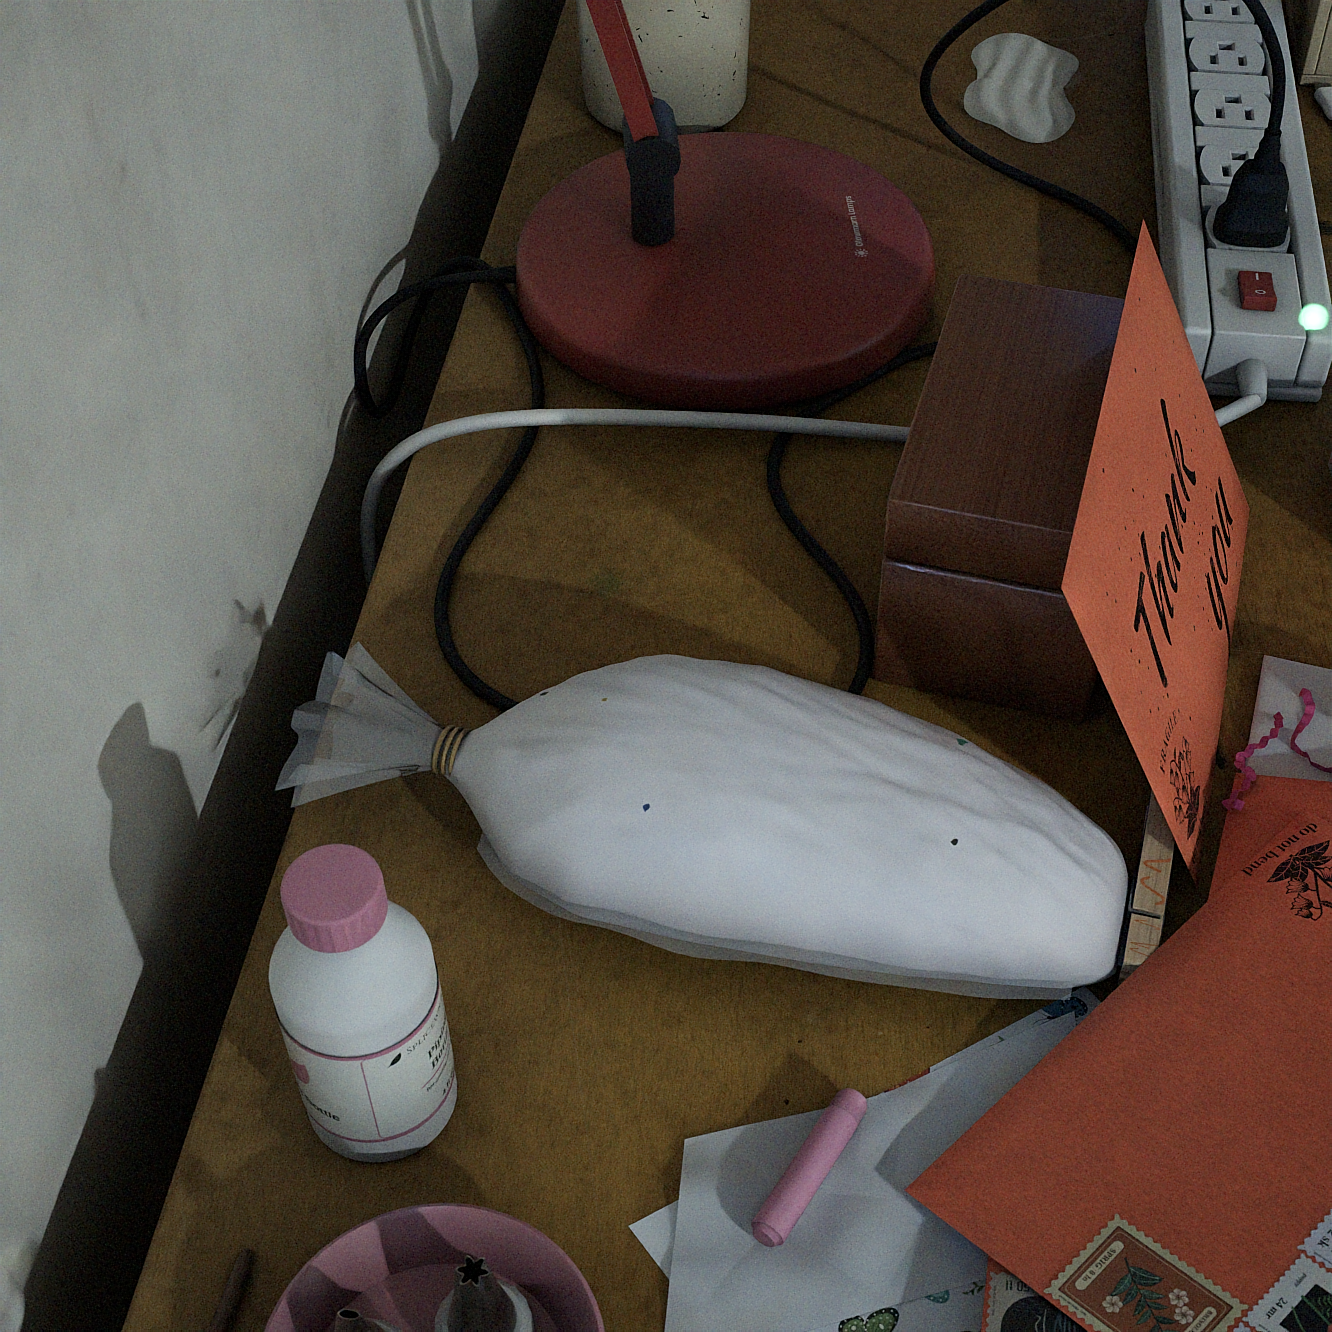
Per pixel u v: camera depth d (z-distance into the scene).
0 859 0.516
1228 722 0.660
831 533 0.727
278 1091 0.570
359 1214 0.543
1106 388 0.596
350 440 0.820
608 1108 0.564
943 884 0.566
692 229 0.813
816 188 0.836
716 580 0.711
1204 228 0.802
